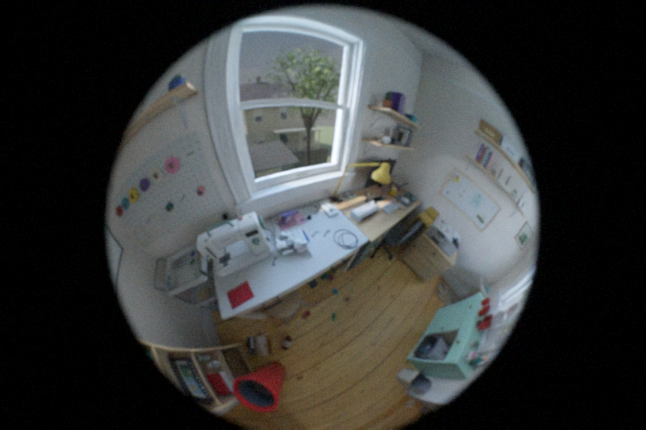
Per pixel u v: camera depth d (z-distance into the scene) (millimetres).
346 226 973
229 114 371
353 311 1149
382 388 500
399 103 651
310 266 724
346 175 1118
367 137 980
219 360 400
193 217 562
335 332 994
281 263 720
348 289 1321
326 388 564
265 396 299
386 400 357
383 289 1322
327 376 666
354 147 967
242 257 639
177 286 446
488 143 379
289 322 1031
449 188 1039
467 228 948
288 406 354
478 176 658
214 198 599
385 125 972
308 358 795
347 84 608
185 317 511
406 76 567
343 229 942
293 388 540
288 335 938
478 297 507
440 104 641
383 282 1385
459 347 294
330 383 608
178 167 329
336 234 910
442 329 667
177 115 195
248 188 708
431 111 789
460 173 849
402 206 1278
